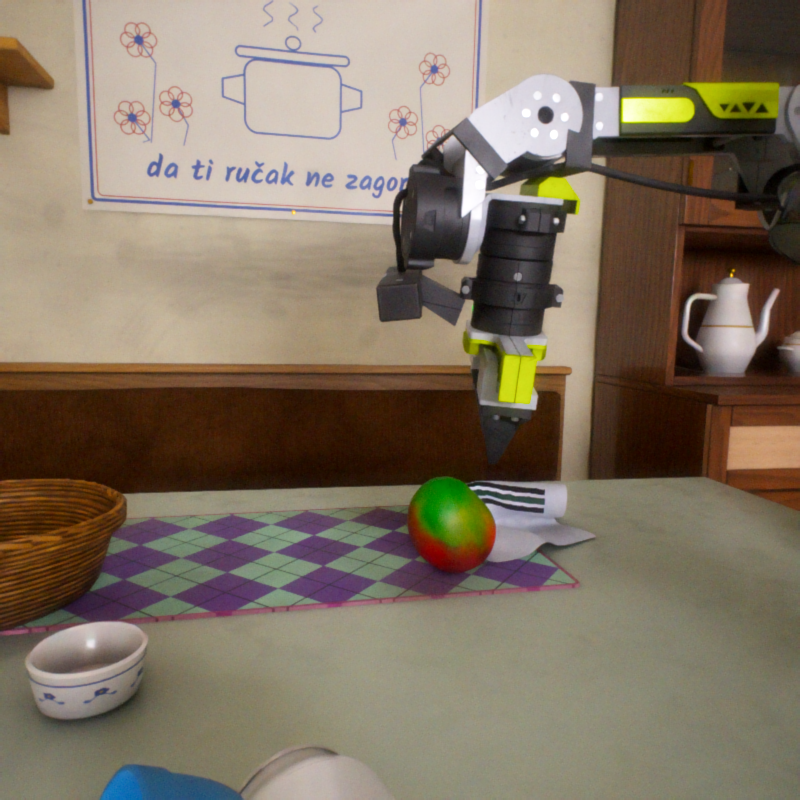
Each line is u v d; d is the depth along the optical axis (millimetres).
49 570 453
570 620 485
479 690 390
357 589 526
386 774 317
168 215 1292
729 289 1352
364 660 422
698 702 383
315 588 526
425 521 533
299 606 493
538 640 453
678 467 1190
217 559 585
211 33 1261
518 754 333
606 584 553
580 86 445
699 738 350
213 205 1302
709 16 1135
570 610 502
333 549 616
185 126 1273
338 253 1364
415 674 406
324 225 1351
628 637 460
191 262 1311
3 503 571
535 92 438
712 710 376
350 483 1374
